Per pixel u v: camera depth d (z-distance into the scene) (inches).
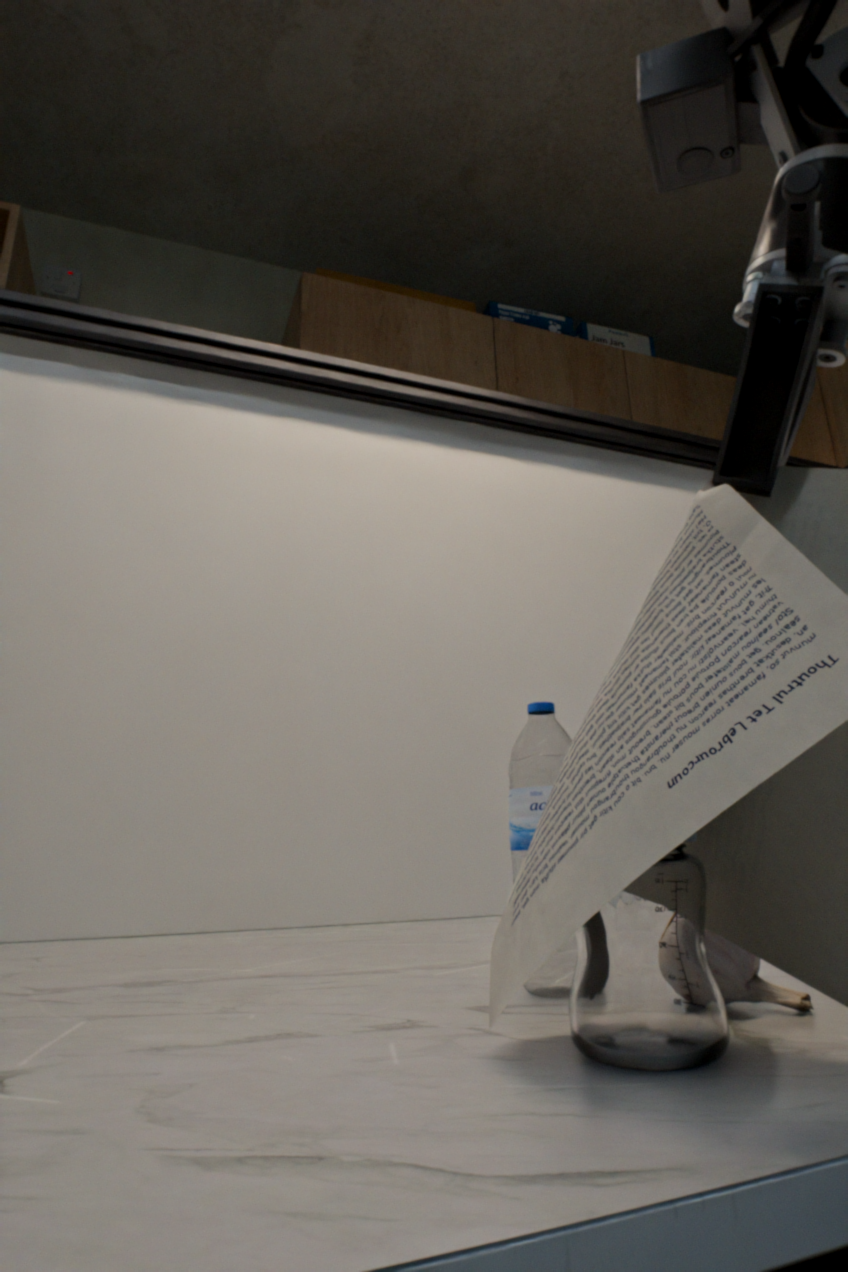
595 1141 8.56
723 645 10.98
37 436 35.94
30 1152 8.53
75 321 36.62
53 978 20.95
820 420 73.75
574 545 45.97
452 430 45.05
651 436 49.34
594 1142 8.53
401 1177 7.75
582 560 45.87
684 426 80.05
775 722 9.69
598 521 47.20
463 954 24.21
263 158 68.90
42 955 25.90
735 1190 7.34
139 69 60.42
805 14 12.47
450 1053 12.49
